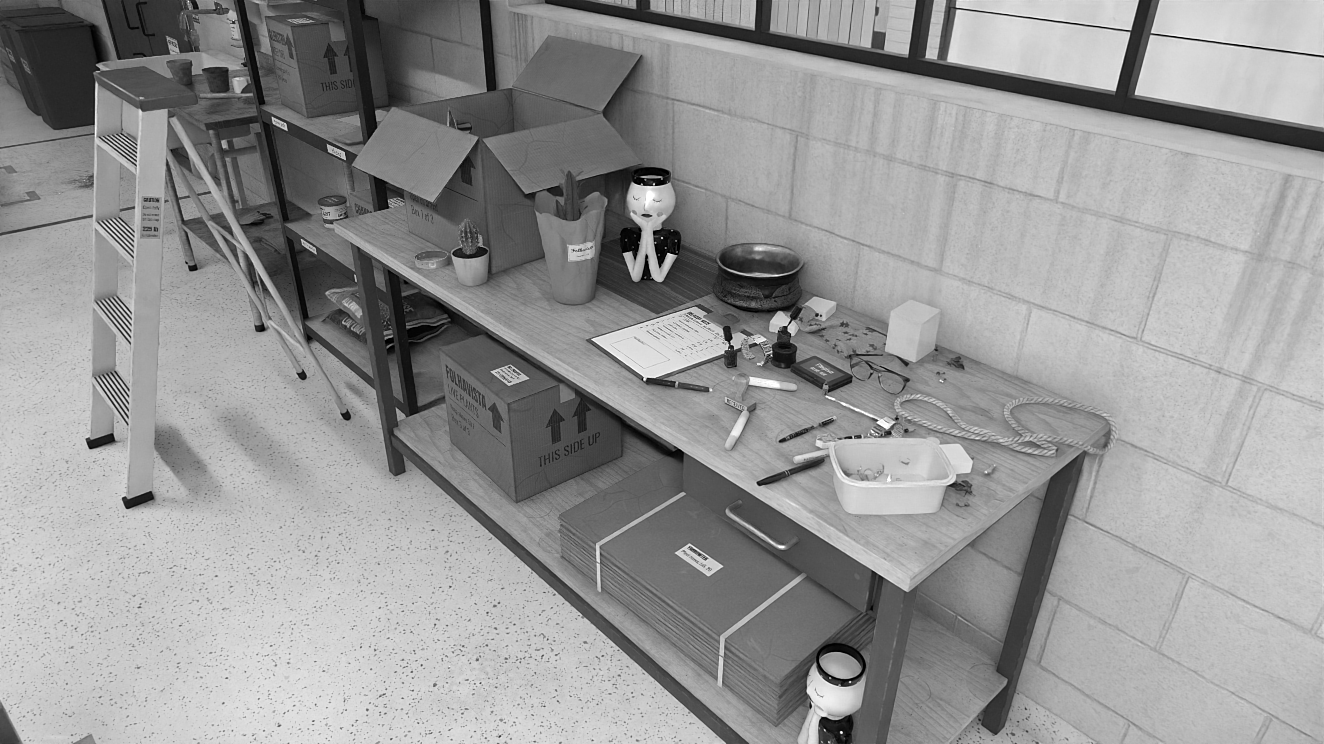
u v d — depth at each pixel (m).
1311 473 1.453
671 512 2.246
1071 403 1.686
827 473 1.498
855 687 1.668
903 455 1.482
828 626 1.918
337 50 3.049
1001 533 1.952
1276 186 1.359
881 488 1.377
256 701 2.128
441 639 2.304
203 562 2.543
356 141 2.801
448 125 2.246
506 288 2.125
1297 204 1.346
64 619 2.348
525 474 2.480
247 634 2.311
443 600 2.425
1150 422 1.624
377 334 2.661
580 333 1.928
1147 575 1.727
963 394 1.727
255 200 5.031
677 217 2.408
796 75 1.960
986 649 2.093
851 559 1.413
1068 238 1.626
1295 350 1.412
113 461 2.959
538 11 2.587
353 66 2.536
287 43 3.000
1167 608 1.718
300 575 2.502
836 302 2.088
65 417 3.185
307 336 3.704
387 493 2.829
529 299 2.074
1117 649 1.830
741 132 2.136
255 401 3.294
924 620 2.138
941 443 1.580
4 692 2.142
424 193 2.036
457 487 2.587
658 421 1.632
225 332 3.766
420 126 2.163
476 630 2.333
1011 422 1.628
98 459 2.967
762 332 1.944
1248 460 1.519
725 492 1.603
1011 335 1.776
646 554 2.109
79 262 4.387
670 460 2.440
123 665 2.218
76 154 5.948
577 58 2.397
